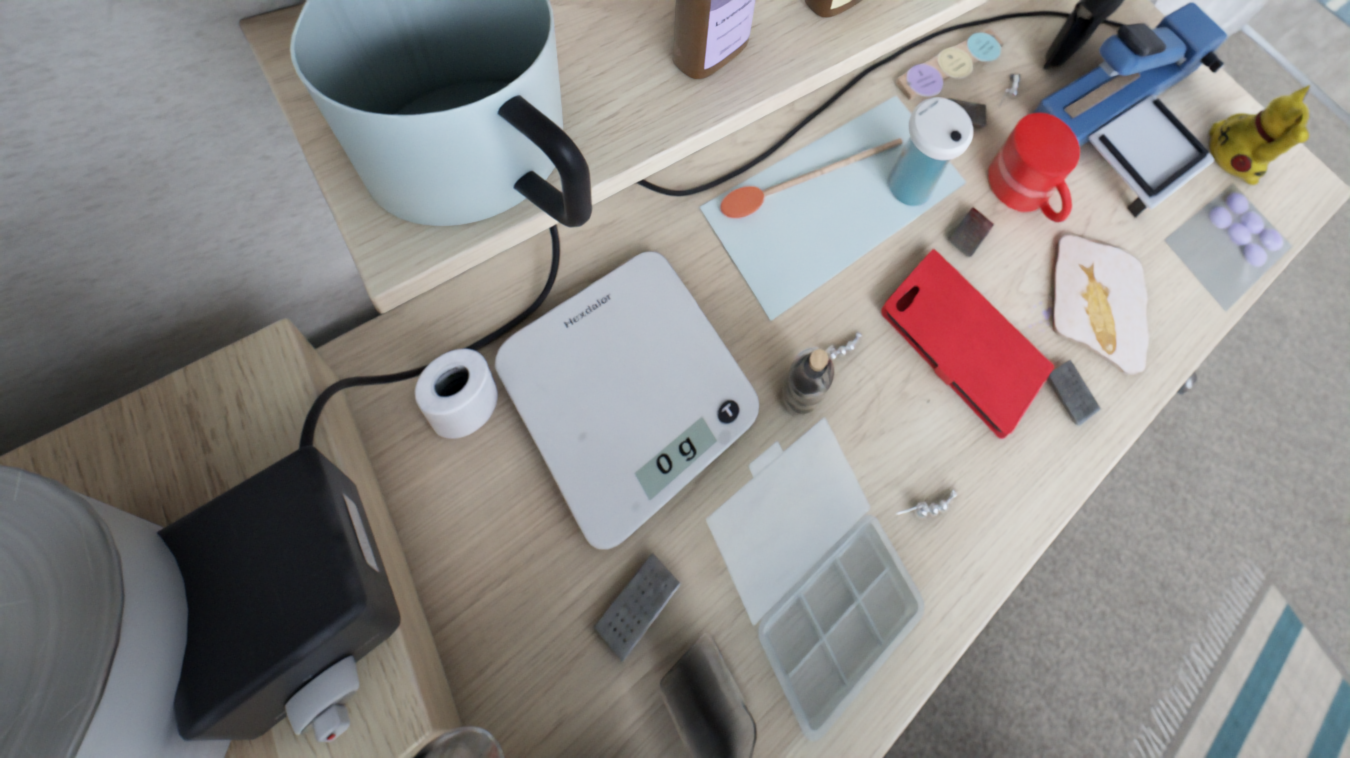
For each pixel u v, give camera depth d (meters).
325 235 0.624
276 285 0.632
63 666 0.345
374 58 0.408
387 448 0.660
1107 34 1.163
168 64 0.448
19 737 0.333
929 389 0.786
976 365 0.793
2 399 0.553
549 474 0.672
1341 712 1.420
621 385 0.705
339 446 0.552
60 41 0.408
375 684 0.489
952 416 0.776
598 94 0.473
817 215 0.863
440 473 0.658
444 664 0.598
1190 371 0.872
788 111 0.936
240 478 0.528
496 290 0.744
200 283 0.582
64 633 0.350
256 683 0.407
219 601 0.419
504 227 0.415
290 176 0.558
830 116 0.947
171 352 0.616
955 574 0.702
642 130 0.466
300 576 0.429
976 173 0.952
